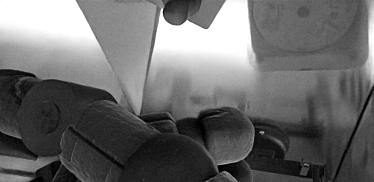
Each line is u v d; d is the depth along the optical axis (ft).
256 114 1.976
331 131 1.955
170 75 1.904
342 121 1.892
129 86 1.892
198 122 0.367
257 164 1.985
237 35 1.662
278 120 1.975
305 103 1.858
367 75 1.674
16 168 2.873
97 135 0.250
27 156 2.688
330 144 2.024
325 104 1.837
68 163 0.261
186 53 1.787
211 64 1.804
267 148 2.028
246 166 0.404
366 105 1.802
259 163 1.987
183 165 0.228
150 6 1.477
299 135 2.022
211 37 1.696
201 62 1.807
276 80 1.794
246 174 0.393
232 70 1.804
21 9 1.798
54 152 0.260
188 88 1.942
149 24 1.565
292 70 1.735
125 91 1.950
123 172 0.235
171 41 1.755
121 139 0.246
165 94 2.005
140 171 0.227
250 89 1.865
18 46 1.972
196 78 1.884
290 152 2.132
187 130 0.357
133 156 0.237
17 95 0.284
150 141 0.244
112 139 0.247
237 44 1.695
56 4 1.737
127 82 1.863
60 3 1.729
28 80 0.296
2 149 2.689
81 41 1.863
